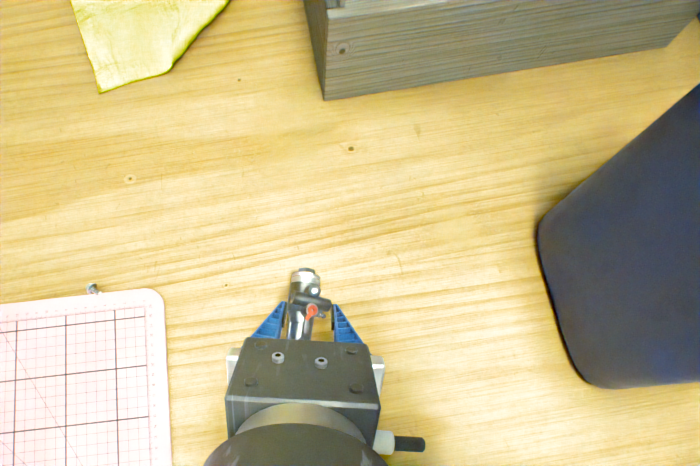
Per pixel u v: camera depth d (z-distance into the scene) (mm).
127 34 438
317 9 370
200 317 378
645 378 297
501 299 377
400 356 368
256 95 423
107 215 399
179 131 416
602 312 312
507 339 369
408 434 355
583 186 320
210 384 366
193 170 407
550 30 380
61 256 391
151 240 393
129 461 351
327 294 380
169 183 405
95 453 353
